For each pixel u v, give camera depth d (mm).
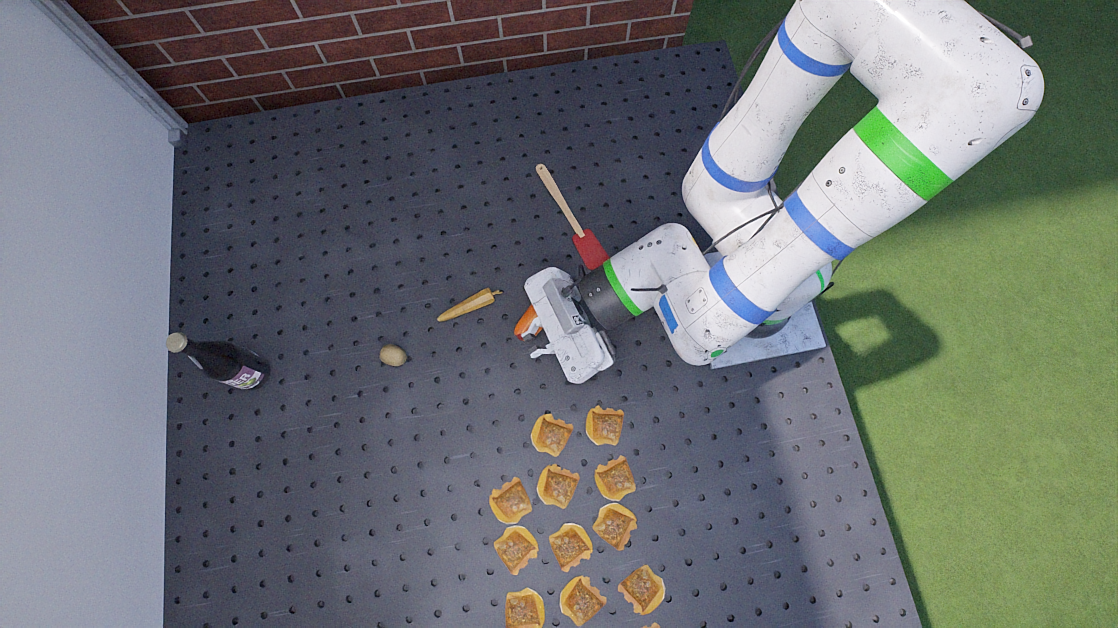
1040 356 1938
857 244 728
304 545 1053
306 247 1238
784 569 1043
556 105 1352
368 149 1314
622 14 1508
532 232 1251
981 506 1787
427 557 1048
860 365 1927
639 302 937
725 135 913
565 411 1132
